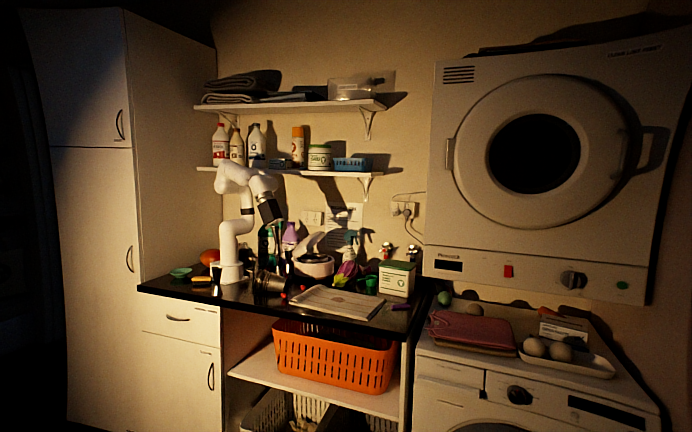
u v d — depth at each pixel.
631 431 1.032
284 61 1.897
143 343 1.676
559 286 1.118
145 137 1.649
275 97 1.684
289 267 1.822
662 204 1.046
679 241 0.964
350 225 1.881
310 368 1.497
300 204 1.975
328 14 1.780
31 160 2.734
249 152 1.871
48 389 2.400
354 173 1.597
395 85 1.708
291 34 1.863
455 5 1.575
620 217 1.045
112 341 1.802
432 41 1.626
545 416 1.104
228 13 1.978
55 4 2.376
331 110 1.757
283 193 2.005
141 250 1.674
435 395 1.217
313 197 1.941
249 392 1.743
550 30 1.467
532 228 1.105
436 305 1.579
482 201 1.131
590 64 1.025
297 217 1.993
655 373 1.059
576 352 1.176
